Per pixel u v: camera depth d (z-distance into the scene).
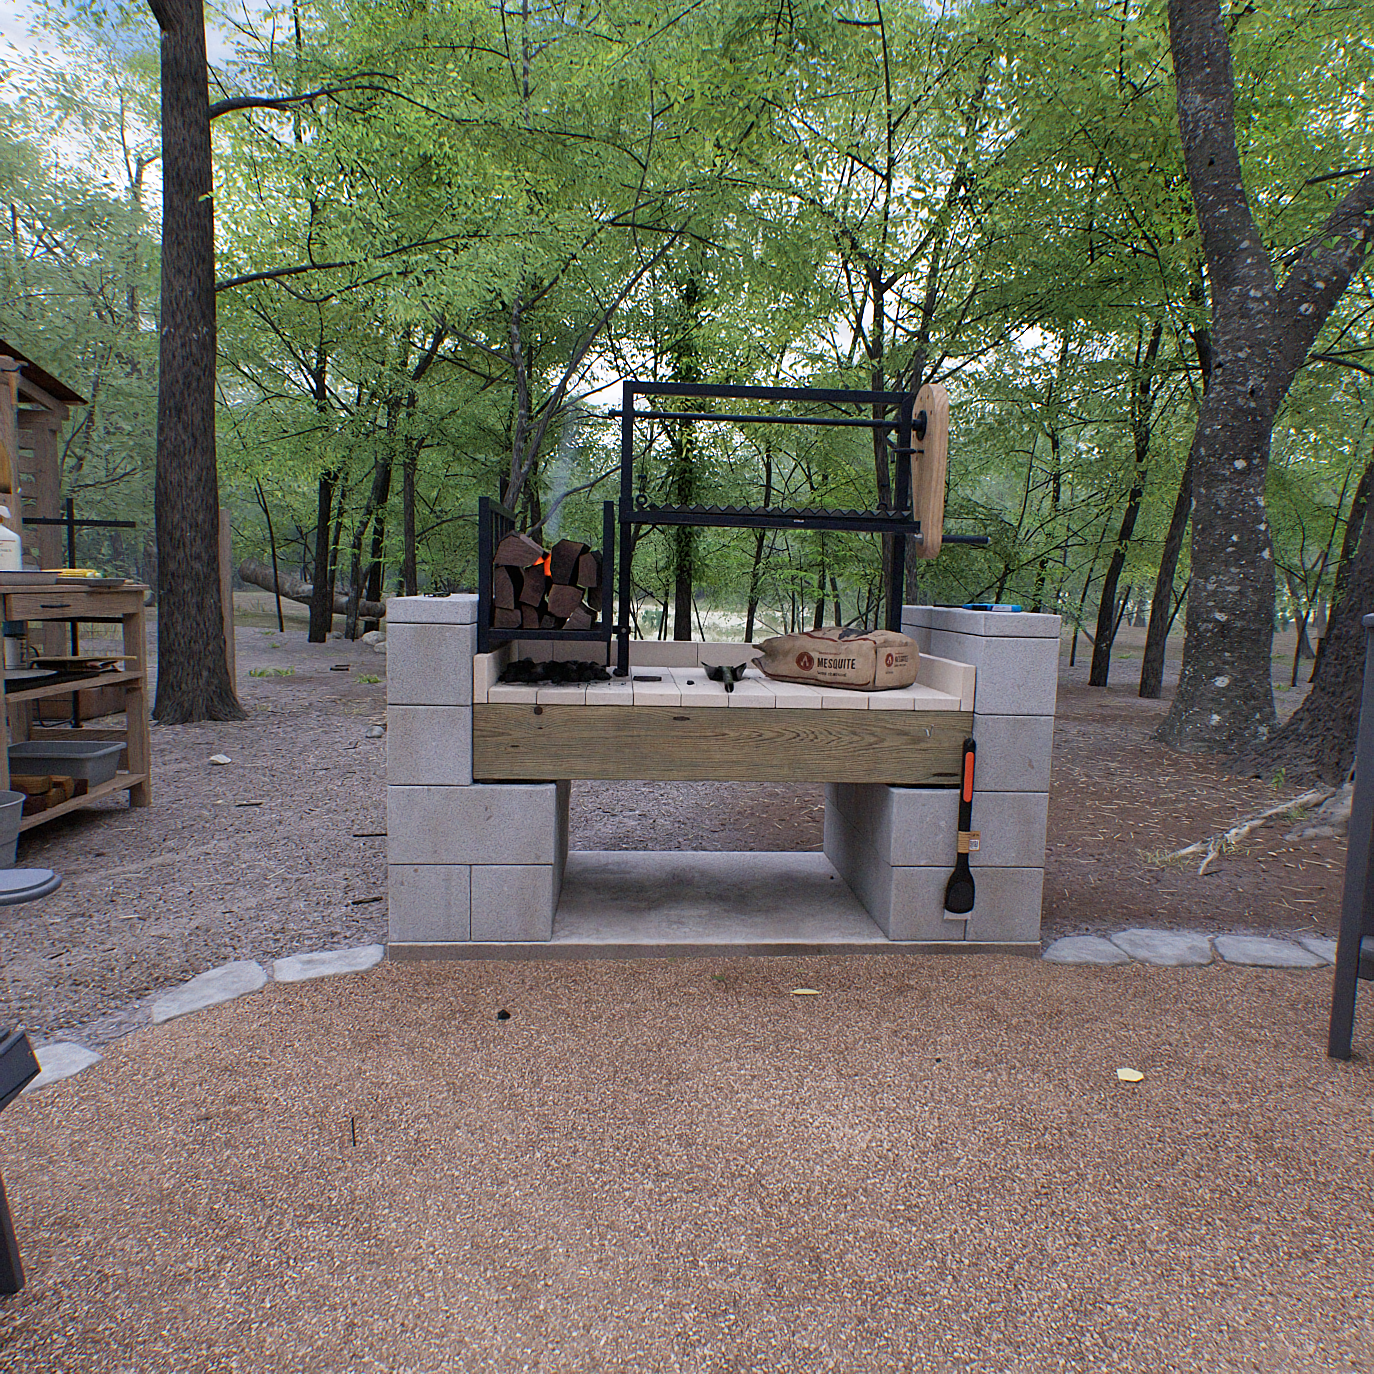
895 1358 1.173
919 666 2.737
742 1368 1.152
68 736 3.721
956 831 2.405
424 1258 1.320
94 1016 2.001
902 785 2.433
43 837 3.304
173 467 5.730
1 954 2.313
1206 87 5.631
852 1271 1.317
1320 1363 1.191
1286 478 8.844
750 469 14.285
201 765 4.570
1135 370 7.969
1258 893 3.045
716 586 13.417
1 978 2.165
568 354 10.720
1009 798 2.405
